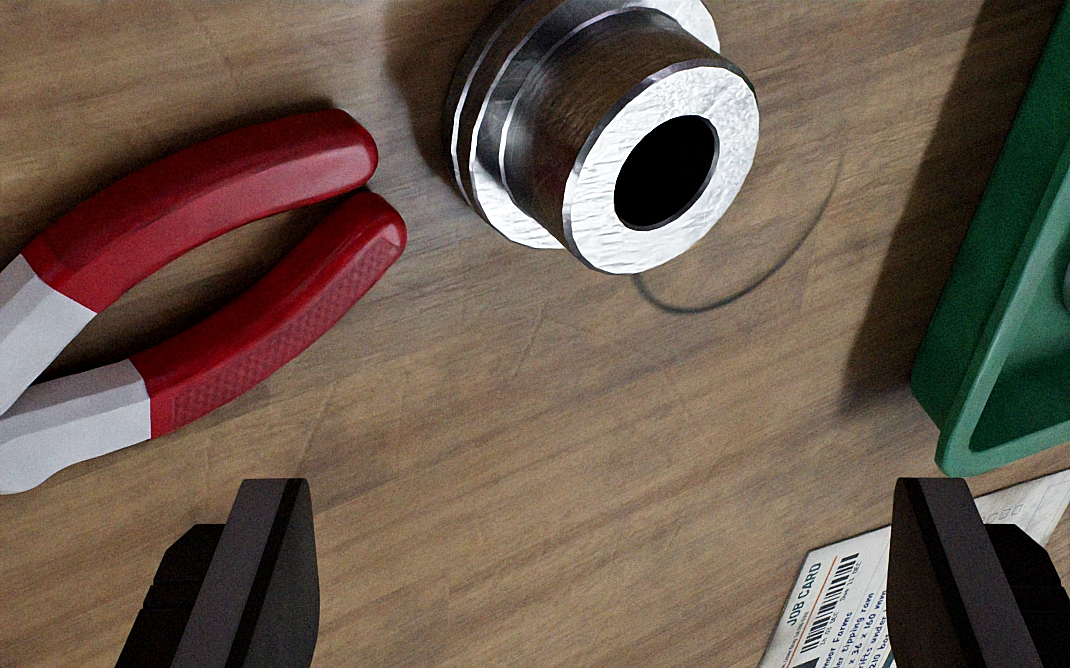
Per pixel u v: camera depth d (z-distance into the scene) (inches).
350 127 11.25
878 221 16.65
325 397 13.28
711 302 15.75
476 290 13.61
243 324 11.77
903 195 16.64
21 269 10.54
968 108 16.39
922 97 15.81
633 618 18.50
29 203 10.58
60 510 12.31
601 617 18.06
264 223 11.81
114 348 11.68
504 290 13.82
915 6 14.89
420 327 13.47
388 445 14.12
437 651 16.49
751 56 13.94
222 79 10.87
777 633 20.84
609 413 15.83
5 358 10.58
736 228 15.28
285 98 11.27
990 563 6.32
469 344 13.97
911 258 17.46
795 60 14.33
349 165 11.31
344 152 11.22
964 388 17.55
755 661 21.04
